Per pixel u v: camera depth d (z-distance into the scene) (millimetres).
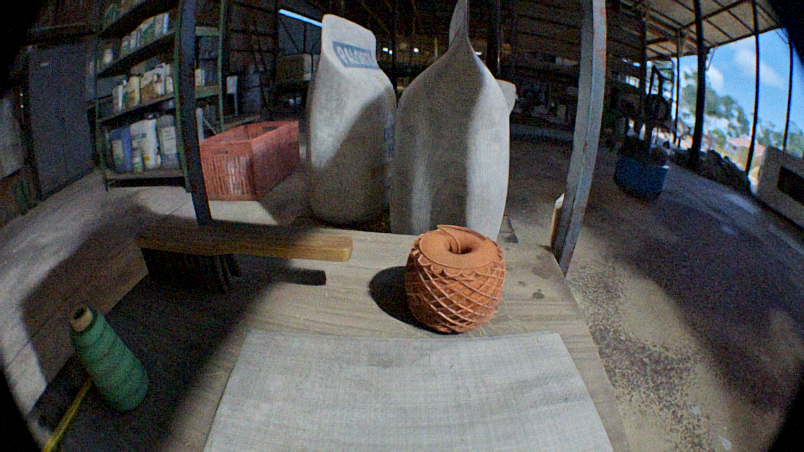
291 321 288
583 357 244
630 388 497
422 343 248
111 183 1829
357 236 449
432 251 273
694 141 3079
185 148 405
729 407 318
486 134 538
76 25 1469
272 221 1212
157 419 153
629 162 1612
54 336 417
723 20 3420
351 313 305
